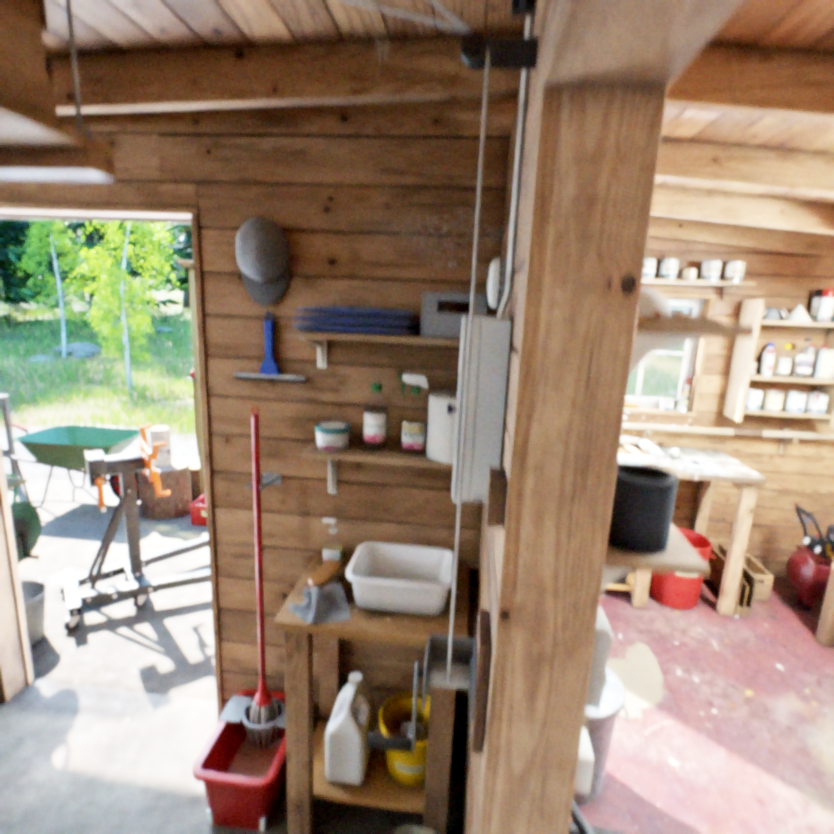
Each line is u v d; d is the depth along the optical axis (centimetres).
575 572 78.0
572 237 67.9
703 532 351.0
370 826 177.5
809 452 337.9
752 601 308.0
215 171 166.1
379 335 140.8
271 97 132.1
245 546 194.6
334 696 198.3
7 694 223.5
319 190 163.9
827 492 342.2
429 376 172.9
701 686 250.8
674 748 214.5
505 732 85.5
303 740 160.7
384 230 164.3
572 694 82.6
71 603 270.5
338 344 174.0
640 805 189.1
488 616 104.9
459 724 201.2
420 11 114.4
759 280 319.1
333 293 170.5
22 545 250.2
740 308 323.7
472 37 77.2
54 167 65.9
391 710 186.4
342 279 169.2
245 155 164.1
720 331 75.0
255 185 165.7
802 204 239.8
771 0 101.5
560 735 84.4
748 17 107.8
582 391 72.1
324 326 142.4
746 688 250.7
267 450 185.2
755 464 343.3
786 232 301.6
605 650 83.4
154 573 330.6
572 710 83.2
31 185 173.7
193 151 165.6
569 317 70.2
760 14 106.3
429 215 161.9
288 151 162.4
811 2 100.7
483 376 97.7
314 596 155.2
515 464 75.4
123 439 452.8
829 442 335.2
